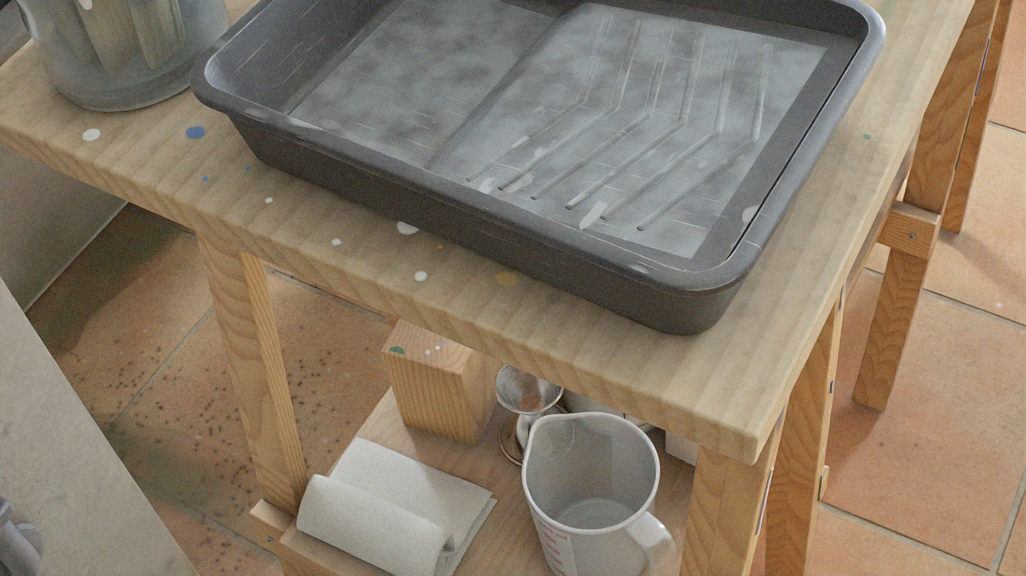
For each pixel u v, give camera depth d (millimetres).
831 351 697
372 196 499
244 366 851
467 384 904
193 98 576
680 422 444
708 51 511
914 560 1176
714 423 432
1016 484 1216
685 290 406
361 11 584
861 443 1269
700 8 534
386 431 979
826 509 1226
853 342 1354
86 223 1549
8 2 1367
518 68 545
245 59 528
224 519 1286
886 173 501
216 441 1352
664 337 457
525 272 478
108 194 1569
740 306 463
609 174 468
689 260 429
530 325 467
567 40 538
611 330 462
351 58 578
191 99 576
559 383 470
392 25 591
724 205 444
